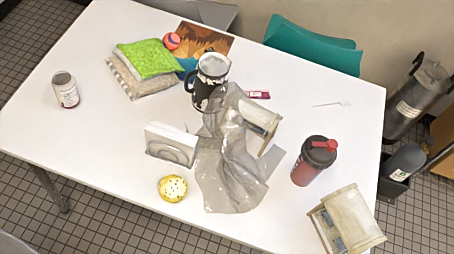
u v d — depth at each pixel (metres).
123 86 1.209
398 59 1.989
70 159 1.067
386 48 1.958
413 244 1.866
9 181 1.726
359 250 0.905
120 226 1.699
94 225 1.682
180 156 1.074
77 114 1.149
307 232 1.058
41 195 1.716
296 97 1.319
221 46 1.392
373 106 1.353
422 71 1.802
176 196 0.993
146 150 1.113
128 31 1.368
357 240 0.918
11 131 1.084
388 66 2.049
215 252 1.702
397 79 2.101
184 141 1.010
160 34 1.383
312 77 1.383
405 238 1.878
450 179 2.118
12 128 1.090
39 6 2.358
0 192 1.691
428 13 1.721
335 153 0.994
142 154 1.111
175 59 1.317
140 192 1.047
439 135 2.053
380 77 2.130
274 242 1.028
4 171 1.747
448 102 2.110
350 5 1.825
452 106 2.015
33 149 1.065
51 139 1.091
